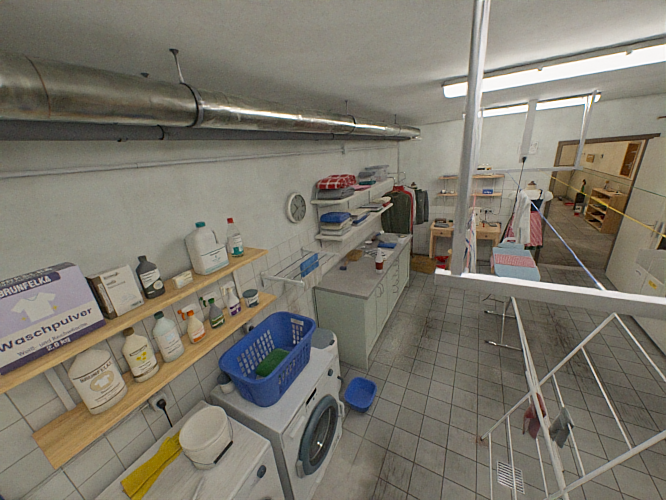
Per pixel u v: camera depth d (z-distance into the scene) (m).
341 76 1.264
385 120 3.406
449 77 1.476
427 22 0.788
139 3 0.574
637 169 3.583
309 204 2.454
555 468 1.091
